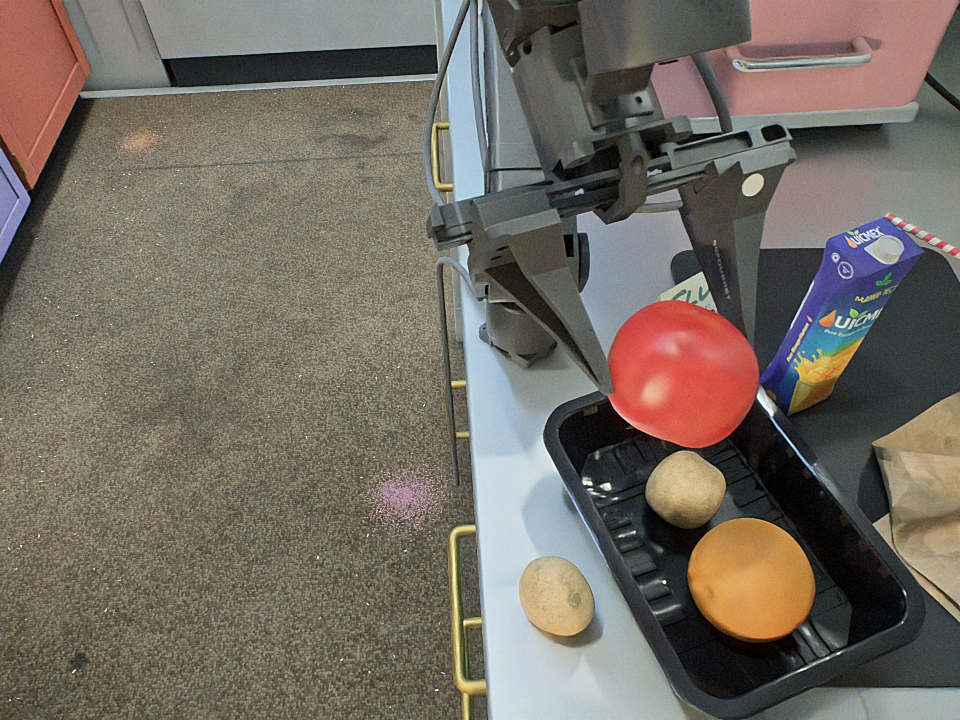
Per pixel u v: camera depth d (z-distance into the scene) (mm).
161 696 1236
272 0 2198
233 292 1817
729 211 334
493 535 530
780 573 429
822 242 711
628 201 327
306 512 1442
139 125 2268
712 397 307
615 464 561
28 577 1371
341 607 1323
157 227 1973
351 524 1424
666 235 721
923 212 734
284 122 2262
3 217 1789
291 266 1869
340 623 1306
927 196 749
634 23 247
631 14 246
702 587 451
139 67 2344
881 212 736
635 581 452
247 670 1259
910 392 595
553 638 484
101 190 2075
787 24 706
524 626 489
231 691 1239
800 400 565
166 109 2320
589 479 552
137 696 1237
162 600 1338
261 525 1426
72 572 1375
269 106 2318
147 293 1821
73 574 1373
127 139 2224
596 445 561
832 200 748
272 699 1230
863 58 699
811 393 559
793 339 531
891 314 647
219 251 1909
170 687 1245
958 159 785
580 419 539
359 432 1554
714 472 508
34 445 1551
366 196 2035
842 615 478
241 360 1682
